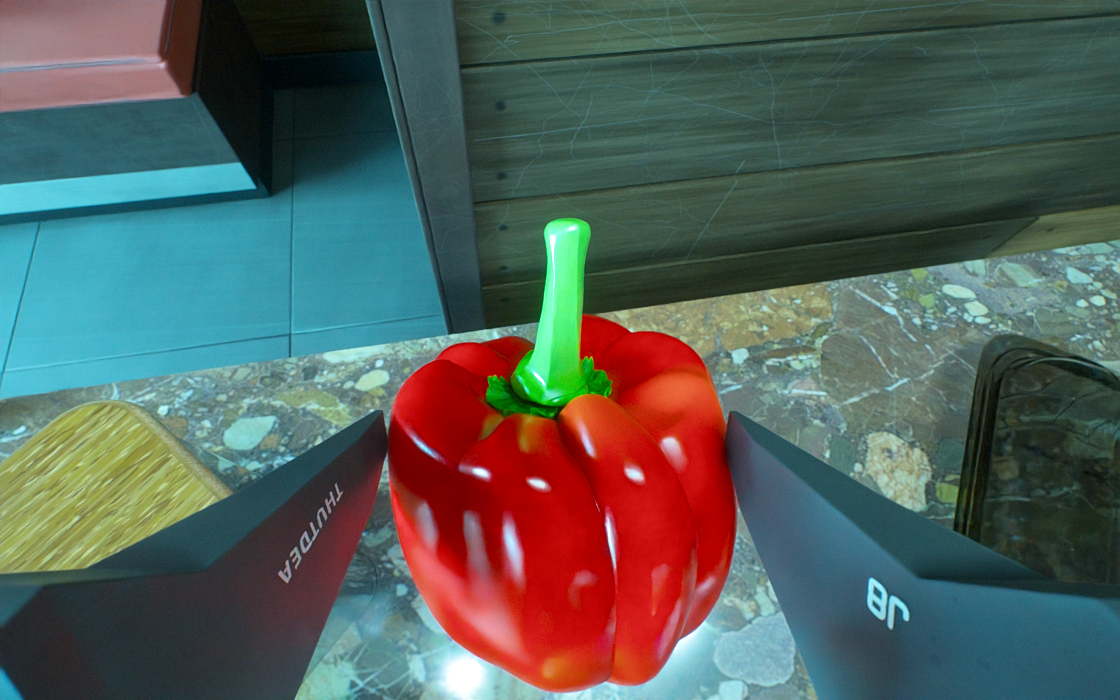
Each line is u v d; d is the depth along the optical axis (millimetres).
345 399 331
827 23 274
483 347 142
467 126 293
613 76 280
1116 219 530
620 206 376
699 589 122
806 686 279
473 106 282
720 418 127
